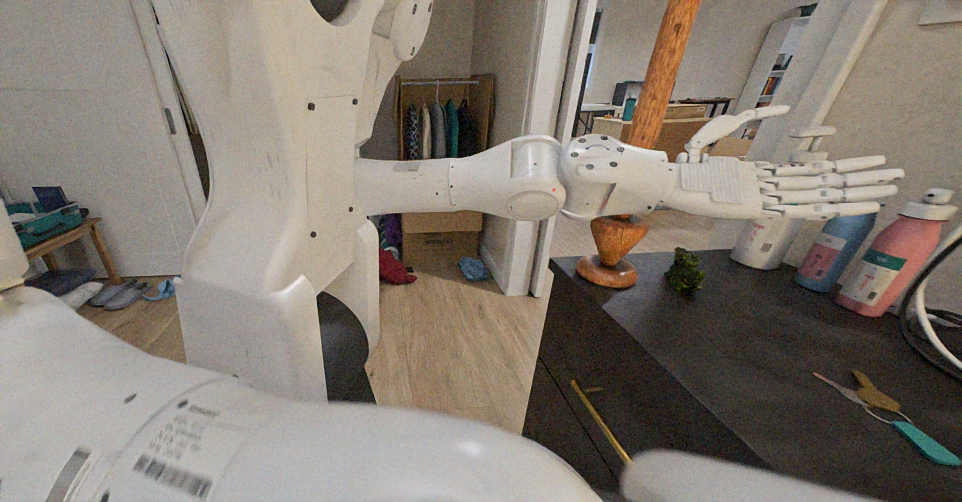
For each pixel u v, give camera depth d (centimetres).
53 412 13.6
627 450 49.6
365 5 31.1
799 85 62.4
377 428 8.1
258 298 29.2
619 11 559.1
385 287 217.5
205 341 34.5
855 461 31.6
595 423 56.6
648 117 48.1
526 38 165.4
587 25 145.5
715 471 7.4
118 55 180.1
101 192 208.2
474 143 216.8
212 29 23.2
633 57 588.7
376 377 150.9
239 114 26.9
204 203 220.0
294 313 30.1
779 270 61.3
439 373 152.3
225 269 30.0
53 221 181.5
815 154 54.2
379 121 269.8
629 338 46.5
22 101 186.5
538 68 155.1
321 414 9.6
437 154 218.5
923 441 32.9
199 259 30.8
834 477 30.4
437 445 7.2
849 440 33.3
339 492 7.4
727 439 34.4
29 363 16.4
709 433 37.2
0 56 178.1
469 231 238.4
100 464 11.4
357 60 32.2
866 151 55.6
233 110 26.9
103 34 176.2
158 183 208.0
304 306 31.4
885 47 53.8
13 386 15.2
